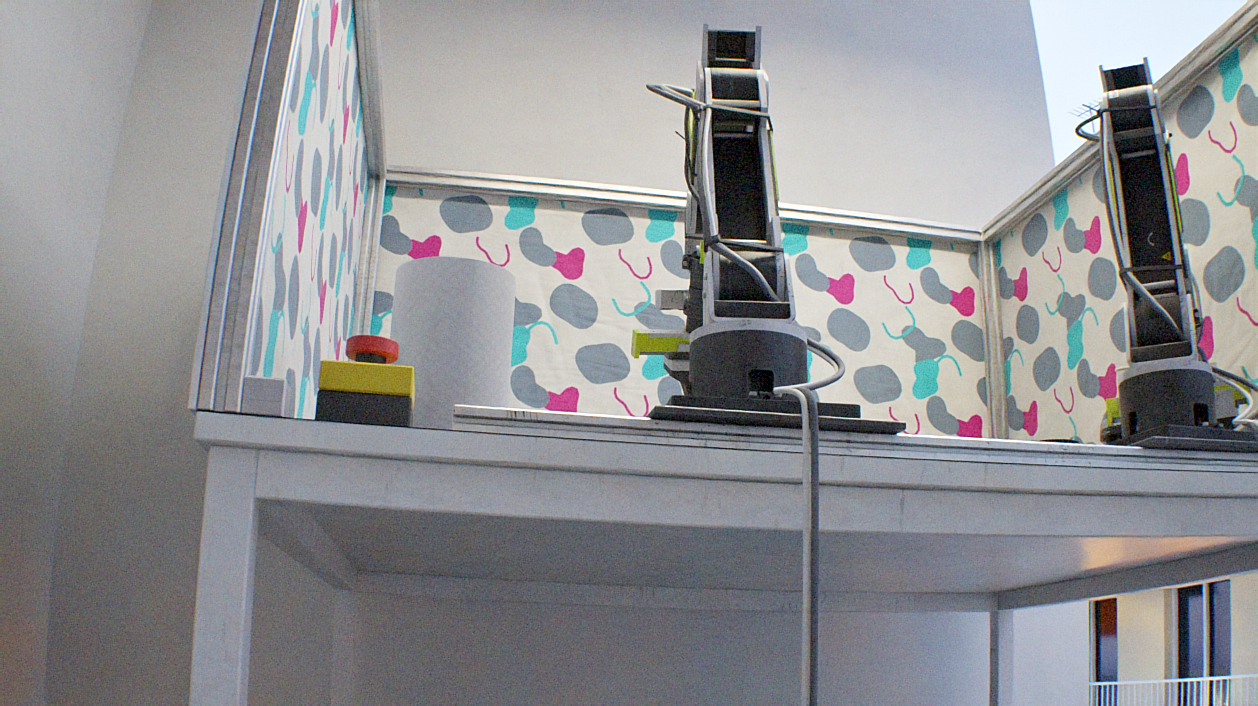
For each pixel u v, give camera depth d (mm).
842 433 782
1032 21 2415
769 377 839
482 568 1542
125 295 1885
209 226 1947
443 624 1834
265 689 1751
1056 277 1828
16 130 1439
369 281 1834
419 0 2145
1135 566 1426
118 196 1930
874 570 1425
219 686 662
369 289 1831
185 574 1777
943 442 794
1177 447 825
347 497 709
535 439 731
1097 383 1676
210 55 2037
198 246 1933
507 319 1082
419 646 1817
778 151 2189
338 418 758
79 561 1747
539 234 1940
